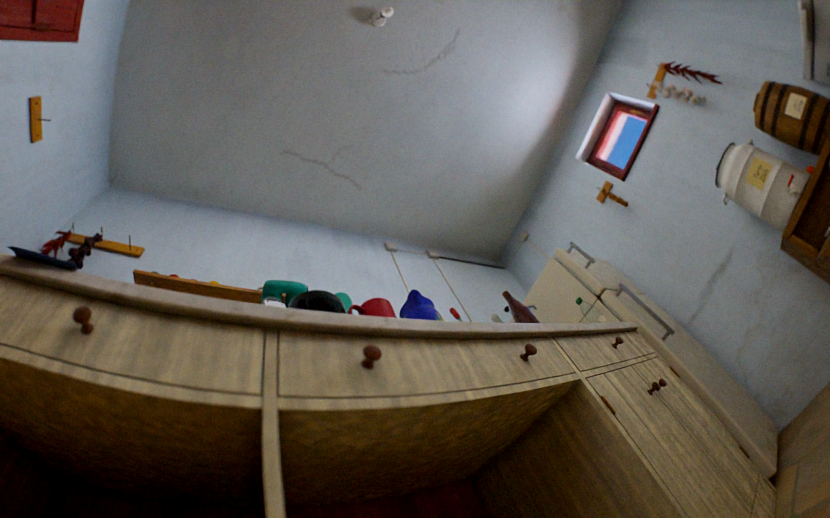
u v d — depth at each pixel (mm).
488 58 1820
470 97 1940
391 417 432
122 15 886
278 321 450
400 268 2022
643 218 1647
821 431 392
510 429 671
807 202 620
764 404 797
